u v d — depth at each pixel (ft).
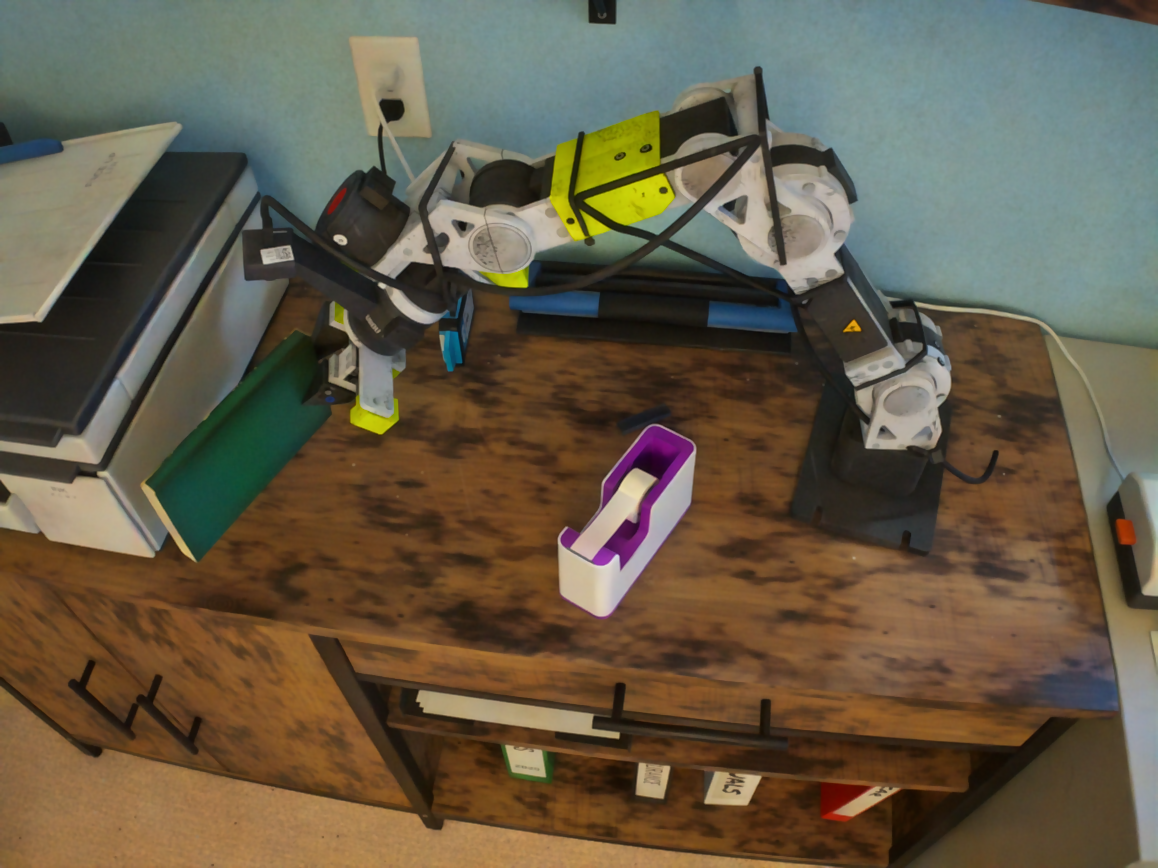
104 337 2.267
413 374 3.002
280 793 4.487
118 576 2.528
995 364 2.988
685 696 2.601
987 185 2.812
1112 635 2.410
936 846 3.638
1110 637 2.409
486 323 3.145
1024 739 2.571
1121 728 2.249
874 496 2.624
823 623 2.406
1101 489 2.731
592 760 4.219
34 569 2.542
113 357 2.226
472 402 2.920
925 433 2.491
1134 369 3.057
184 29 2.767
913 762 3.097
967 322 3.117
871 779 3.067
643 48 2.646
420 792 3.847
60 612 2.914
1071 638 2.343
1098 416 2.912
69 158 2.575
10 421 2.110
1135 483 2.477
